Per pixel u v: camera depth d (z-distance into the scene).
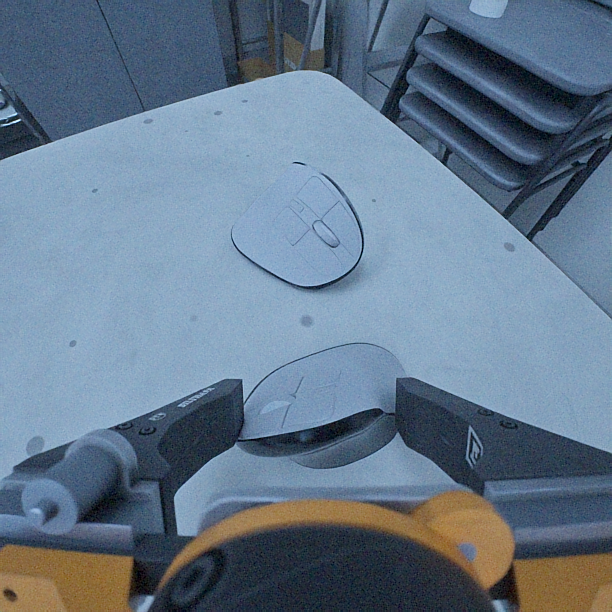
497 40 0.455
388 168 0.285
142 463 0.072
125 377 0.185
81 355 0.190
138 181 0.268
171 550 0.055
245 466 0.164
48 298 0.209
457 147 0.622
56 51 1.019
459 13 0.500
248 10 1.582
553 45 0.453
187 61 1.279
